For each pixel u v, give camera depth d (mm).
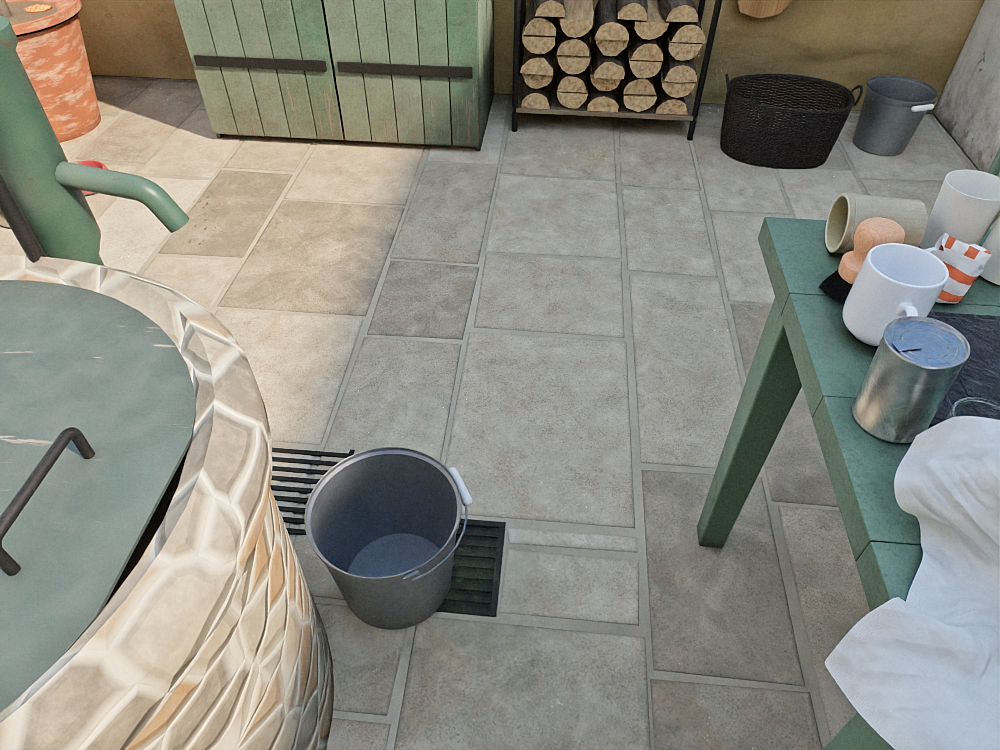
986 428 612
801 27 2823
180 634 629
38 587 643
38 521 693
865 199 911
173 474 741
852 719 732
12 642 606
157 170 2614
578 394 1801
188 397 815
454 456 1653
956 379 781
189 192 2505
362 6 2376
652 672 1298
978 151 2656
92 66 3217
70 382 831
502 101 3070
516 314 2030
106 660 586
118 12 3033
